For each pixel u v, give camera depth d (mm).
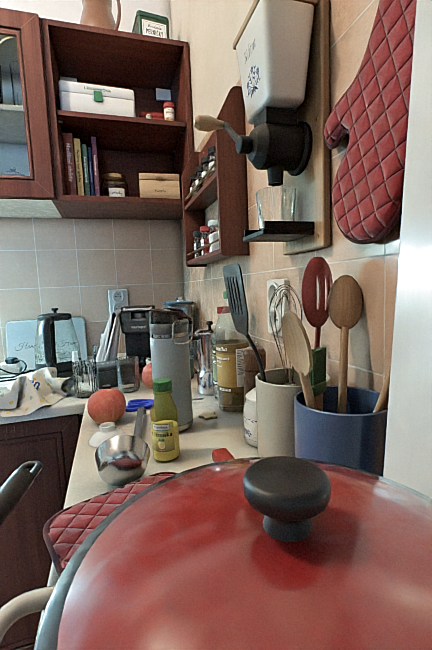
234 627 111
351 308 467
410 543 143
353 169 435
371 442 371
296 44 498
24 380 945
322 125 511
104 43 1194
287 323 394
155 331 692
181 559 139
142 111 1474
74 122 1201
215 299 1140
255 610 115
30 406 909
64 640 122
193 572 132
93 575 146
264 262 765
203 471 225
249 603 118
